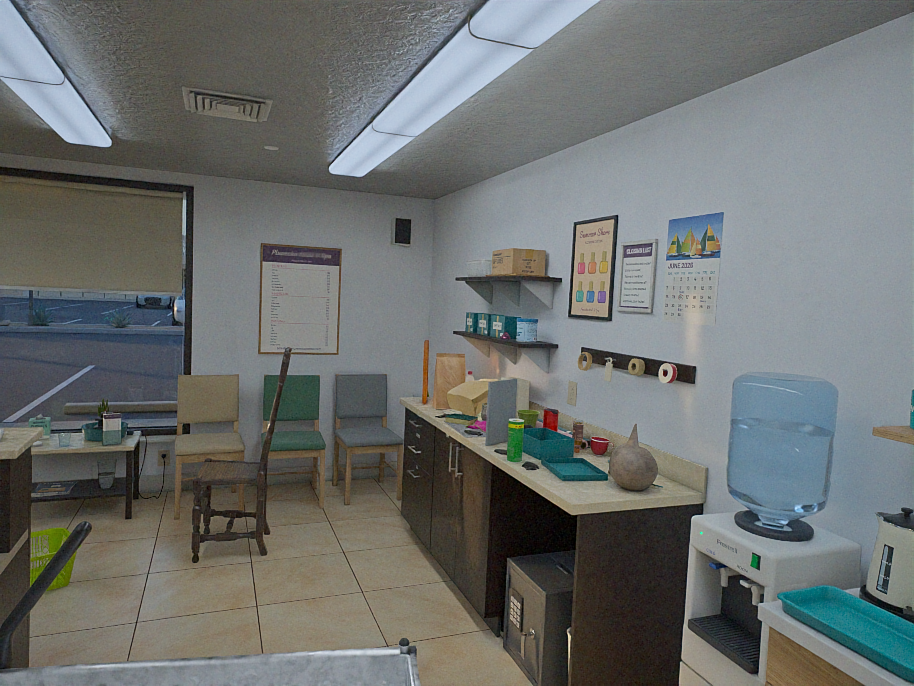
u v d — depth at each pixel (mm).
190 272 4861
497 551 2950
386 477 5461
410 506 4080
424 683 2616
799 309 2024
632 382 2815
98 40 2186
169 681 1368
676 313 2553
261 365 5027
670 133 2612
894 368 1744
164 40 2151
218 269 4855
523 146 3382
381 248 5293
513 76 2325
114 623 2976
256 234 4932
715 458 2347
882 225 1782
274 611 3137
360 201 5198
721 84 2320
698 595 1941
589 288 3140
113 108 3038
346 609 3186
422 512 3846
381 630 3004
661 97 2490
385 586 3450
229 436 4654
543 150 3453
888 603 1486
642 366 2676
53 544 3515
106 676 1346
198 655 2747
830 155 1935
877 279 1792
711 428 2367
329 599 3280
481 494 3009
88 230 4585
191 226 4837
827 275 1935
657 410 2654
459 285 4832
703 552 1886
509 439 2694
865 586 1598
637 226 2802
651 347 2697
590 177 3161
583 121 2865
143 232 4710
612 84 2365
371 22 1920
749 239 2216
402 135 3032
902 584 1469
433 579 3559
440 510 3544
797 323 2030
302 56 2228
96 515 4311
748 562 1726
